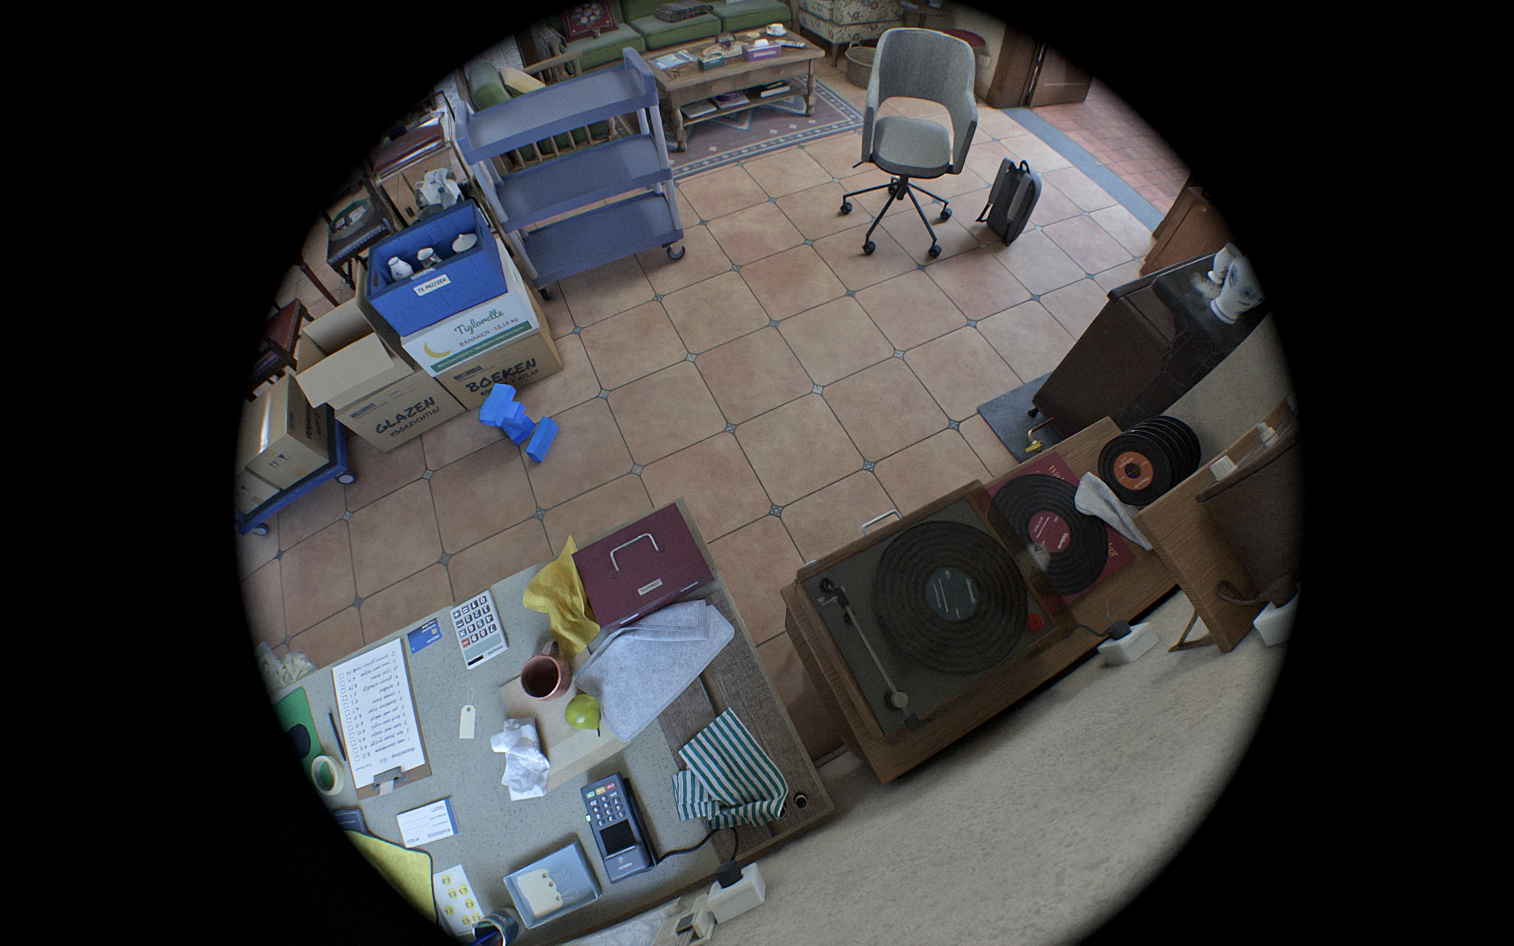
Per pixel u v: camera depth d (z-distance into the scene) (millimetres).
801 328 2287
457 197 2418
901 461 1998
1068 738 644
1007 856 443
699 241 2547
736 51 2637
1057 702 824
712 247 2525
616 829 835
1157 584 996
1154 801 373
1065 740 643
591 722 898
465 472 2020
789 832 861
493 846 847
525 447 2061
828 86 3253
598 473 2003
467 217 1716
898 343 2242
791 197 2687
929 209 2636
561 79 2946
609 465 2017
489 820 866
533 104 1755
